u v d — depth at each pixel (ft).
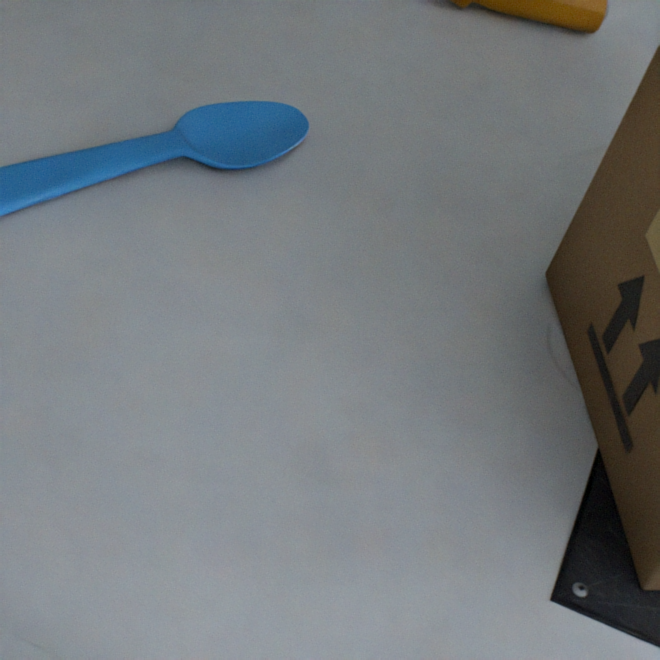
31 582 1.582
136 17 2.209
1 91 2.041
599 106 2.347
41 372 1.760
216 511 1.698
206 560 1.654
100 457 1.705
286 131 2.093
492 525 1.780
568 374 1.965
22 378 1.747
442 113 2.238
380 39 2.316
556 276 2.029
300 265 1.970
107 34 2.169
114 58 2.139
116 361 1.797
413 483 1.791
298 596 1.653
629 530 1.801
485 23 2.412
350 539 1.718
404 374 1.895
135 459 1.715
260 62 2.211
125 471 1.702
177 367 1.814
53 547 1.616
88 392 1.758
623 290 1.854
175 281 1.900
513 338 1.981
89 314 1.832
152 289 1.882
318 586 1.668
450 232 2.079
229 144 2.066
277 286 1.937
